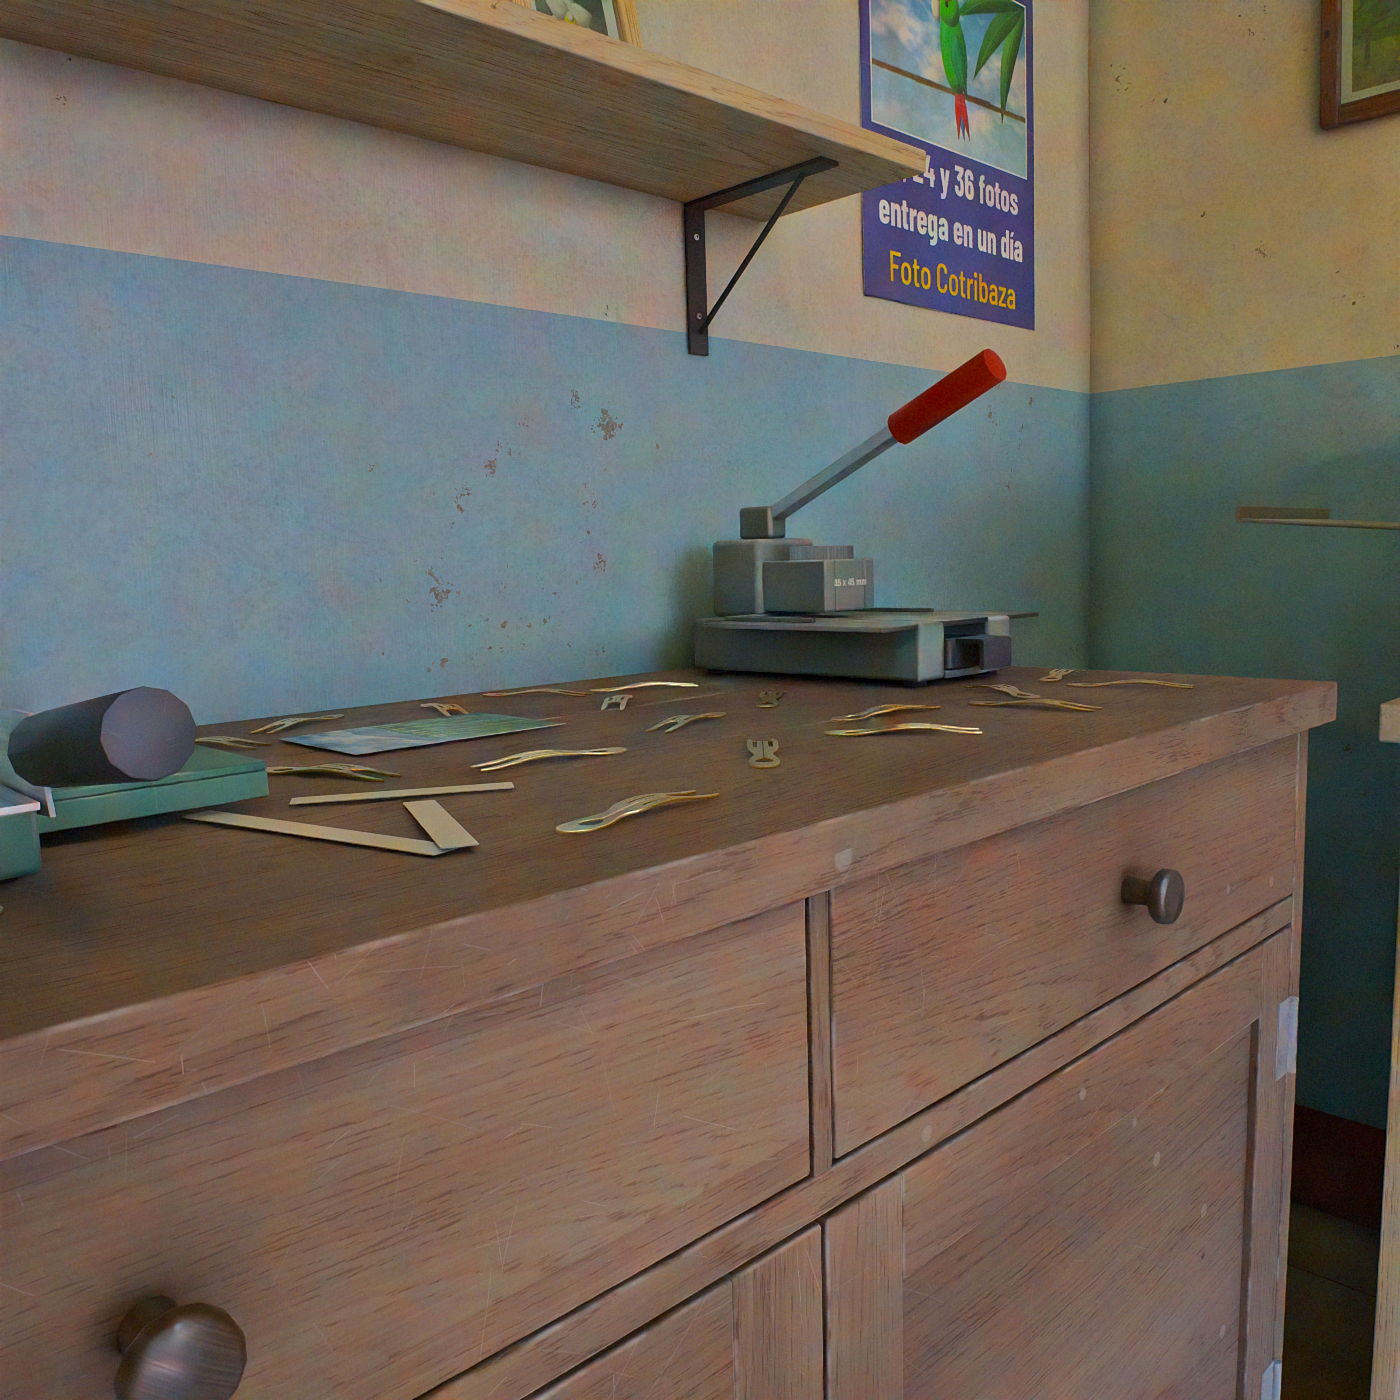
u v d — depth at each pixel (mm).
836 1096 509
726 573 1071
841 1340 523
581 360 1044
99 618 781
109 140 764
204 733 784
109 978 308
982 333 1470
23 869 389
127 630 794
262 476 852
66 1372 296
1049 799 587
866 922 515
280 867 420
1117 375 1629
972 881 571
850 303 1293
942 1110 567
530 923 371
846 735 681
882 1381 548
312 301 869
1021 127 1499
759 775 569
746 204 1123
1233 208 1494
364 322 899
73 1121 280
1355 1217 1512
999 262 1483
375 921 352
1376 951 1462
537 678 1032
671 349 1116
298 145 853
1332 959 1502
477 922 357
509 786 550
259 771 516
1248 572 1529
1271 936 858
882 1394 548
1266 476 1499
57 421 755
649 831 459
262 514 853
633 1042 424
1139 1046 712
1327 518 1300
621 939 397
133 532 792
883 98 1305
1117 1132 715
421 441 939
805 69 1218
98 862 435
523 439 1006
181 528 814
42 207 739
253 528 850
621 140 940
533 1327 401
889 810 496
